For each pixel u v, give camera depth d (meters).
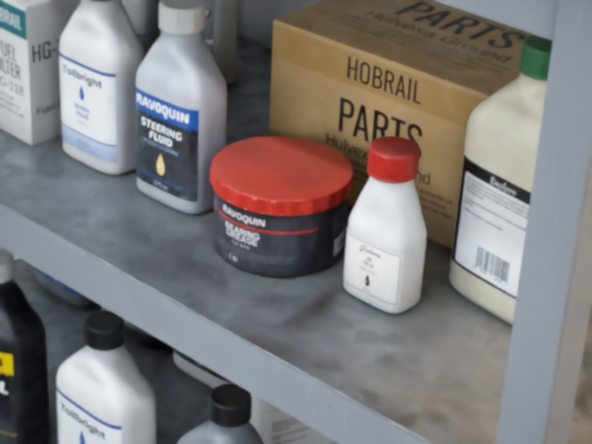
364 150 1.274
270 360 1.098
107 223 1.259
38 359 1.526
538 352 0.910
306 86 1.291
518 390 0.933
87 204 1.287
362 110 1.259
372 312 1.155
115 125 1.306
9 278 1.500
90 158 1.339
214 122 1.243
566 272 0.874
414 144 1.116
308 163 1.212
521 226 1.101
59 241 1.236
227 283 1.182
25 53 1.336
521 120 1.080
